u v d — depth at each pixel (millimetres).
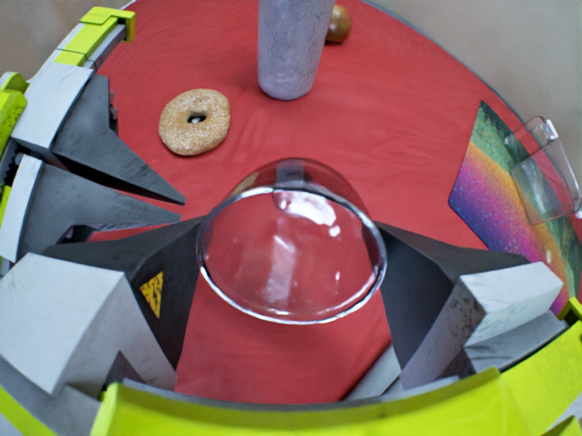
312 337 216
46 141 53
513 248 266
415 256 59
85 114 64
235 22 327
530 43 221
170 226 76
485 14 248
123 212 75
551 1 109
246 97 280
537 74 258
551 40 175
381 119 293
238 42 311
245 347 207
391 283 73
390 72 325
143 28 314
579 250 298
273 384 199
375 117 293
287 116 278
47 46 243
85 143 65
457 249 59
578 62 149
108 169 71
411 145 288
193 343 202
